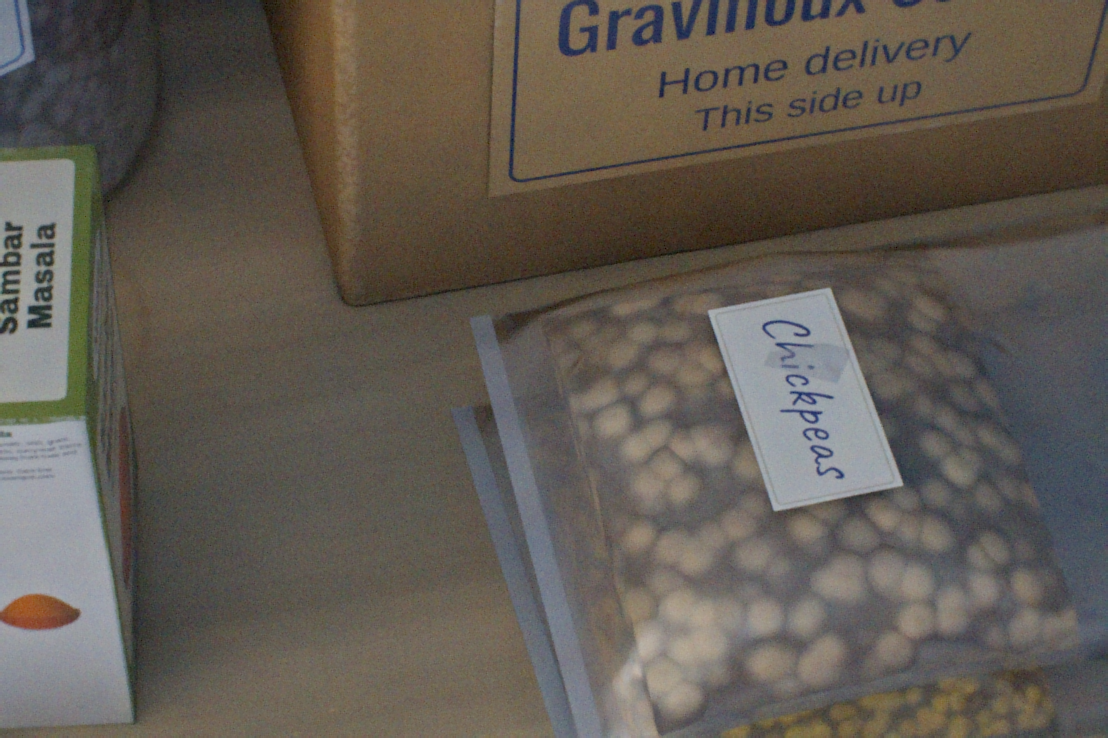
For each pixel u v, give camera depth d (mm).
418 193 630
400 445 632
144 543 612
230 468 626
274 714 584
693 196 656
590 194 646
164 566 608
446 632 600
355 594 605
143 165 686
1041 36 641
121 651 557
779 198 665
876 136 656
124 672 563
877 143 658
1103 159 686
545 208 646
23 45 606
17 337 505
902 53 633
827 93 638
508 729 584
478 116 614
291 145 692
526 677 593
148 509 618
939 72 642
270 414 637
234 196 680
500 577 610
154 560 609
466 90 607
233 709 585
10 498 511
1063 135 674
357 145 612
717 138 641
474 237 648
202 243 670
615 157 637
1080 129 674
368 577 608
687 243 670
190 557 610
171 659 592
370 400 640
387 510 620
